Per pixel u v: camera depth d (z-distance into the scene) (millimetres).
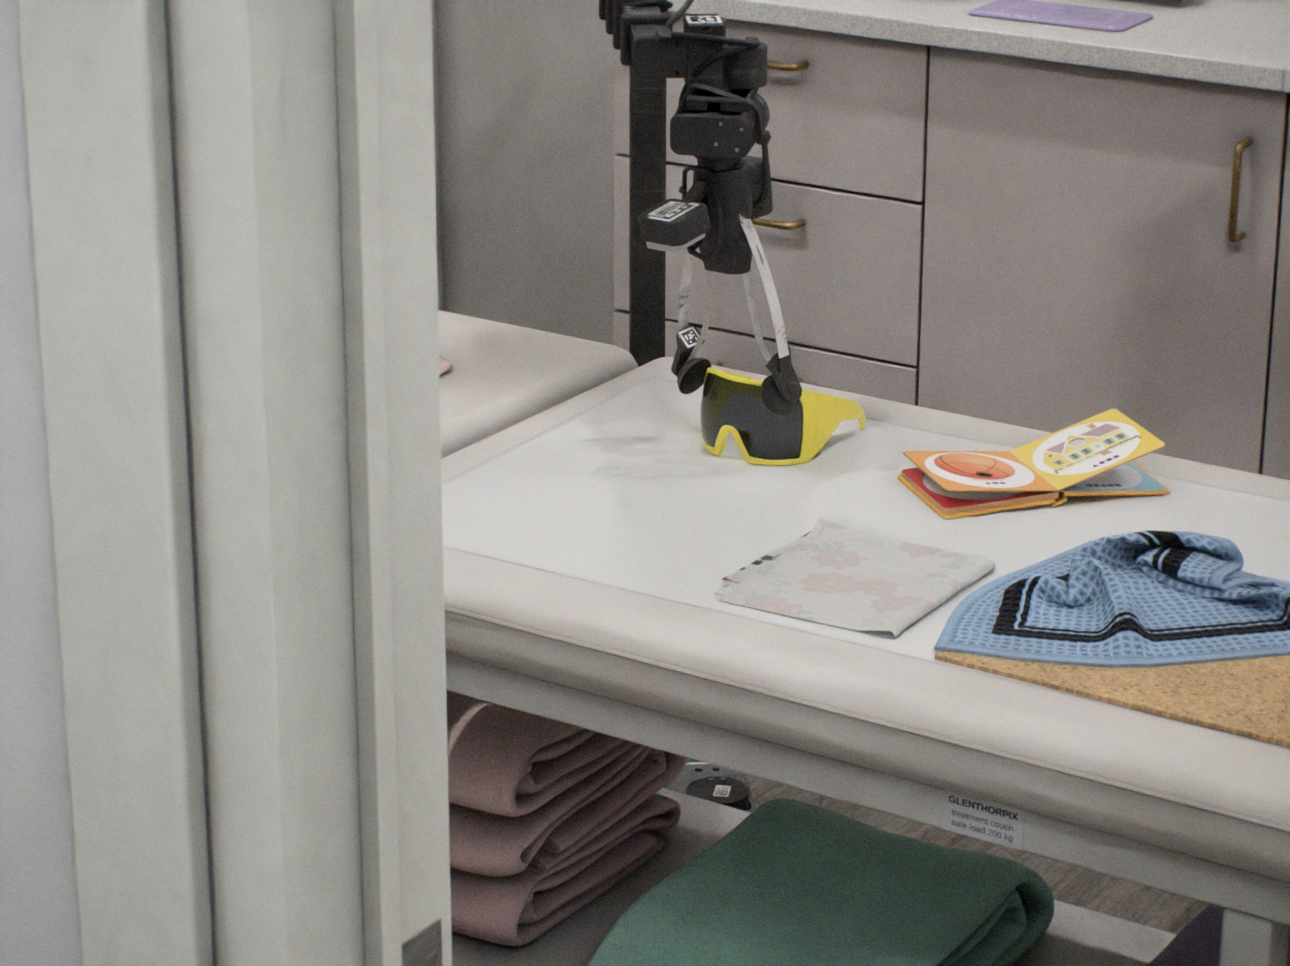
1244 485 2819
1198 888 2297
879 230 4155
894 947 2795
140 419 1115
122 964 1206
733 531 2704
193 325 1104
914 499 2781
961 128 4041
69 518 1150
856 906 2873
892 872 2909
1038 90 3963
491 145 5059
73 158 1096
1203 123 3850
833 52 4115
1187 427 3983
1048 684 2385
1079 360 4042
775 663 2439
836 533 2677
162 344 1100
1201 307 3923
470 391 3071
